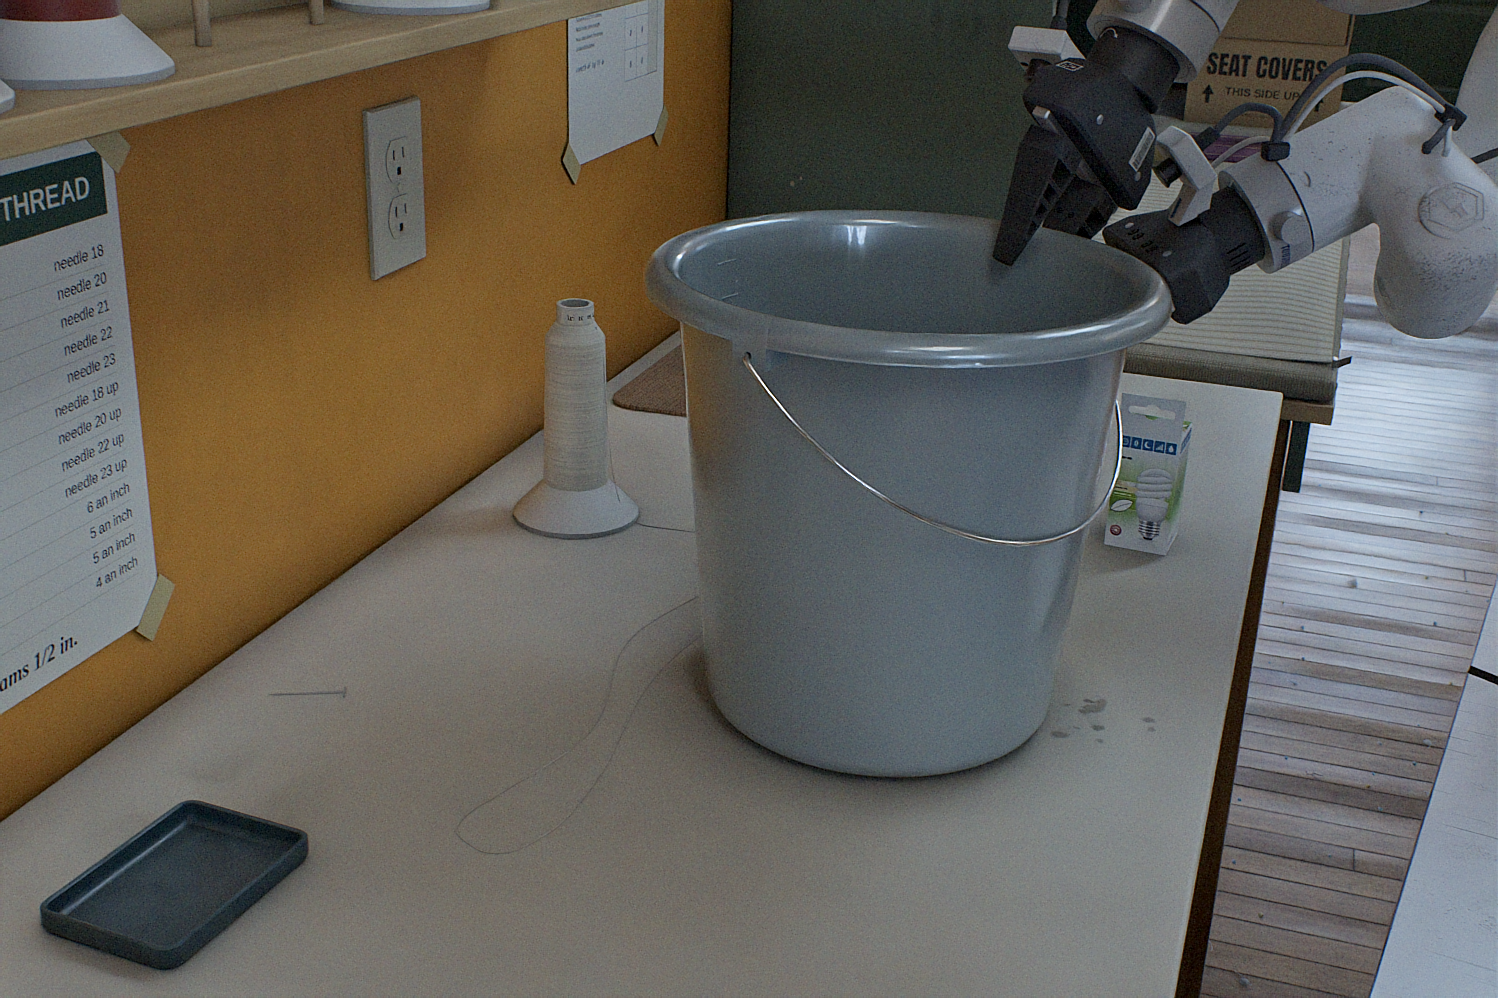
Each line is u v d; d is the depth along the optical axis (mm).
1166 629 1170
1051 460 904
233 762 975
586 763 986
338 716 1027
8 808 926
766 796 959
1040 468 901
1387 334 4941
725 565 964
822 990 805
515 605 1173
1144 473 1270
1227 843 2482
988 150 1768
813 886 881
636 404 1553
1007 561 919
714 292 1033
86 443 939
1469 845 1081
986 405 868
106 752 981
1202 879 1999
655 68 1629
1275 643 3084
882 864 901
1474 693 1269
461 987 799
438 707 1040
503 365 1418
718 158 1838
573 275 1525
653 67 1624
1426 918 1008
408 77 1206
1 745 913
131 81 752
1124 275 981
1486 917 1011
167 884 861
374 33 930
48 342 899
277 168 1073
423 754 989
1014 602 935
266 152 1059
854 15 1764
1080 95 1006
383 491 1261
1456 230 1056
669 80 1672
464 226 1318
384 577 1208
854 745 960
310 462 1160
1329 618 3187
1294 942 2270
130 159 941
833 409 873
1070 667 1114
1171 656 1133
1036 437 890
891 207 1822
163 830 898
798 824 934
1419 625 3171
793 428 888
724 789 965
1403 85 1093
